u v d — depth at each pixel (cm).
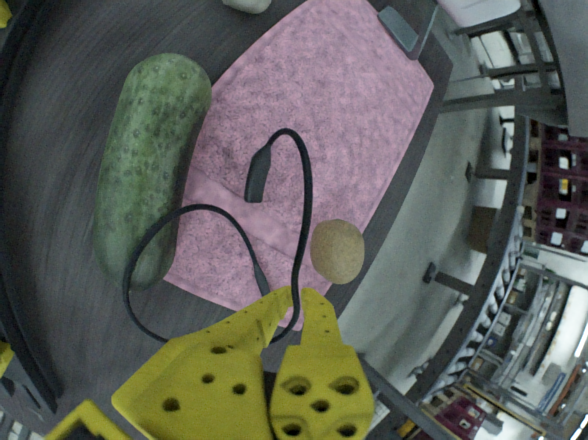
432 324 171.9
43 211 9.0
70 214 10.3
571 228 79.8
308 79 15.9
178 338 6.1
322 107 16.9
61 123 8.7
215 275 15.7
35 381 5.6
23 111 6.3
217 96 13.4
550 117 48.8
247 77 13.9
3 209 6.5
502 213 111.3
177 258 14.3
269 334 8.9
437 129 122.4
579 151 67.7
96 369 11.9
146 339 14.2
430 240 136.9
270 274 17.7
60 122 8.6
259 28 13.6
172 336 15.2
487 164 172.8
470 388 134.6
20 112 6.1
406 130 21.5
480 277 108.3
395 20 18.0
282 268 18.1
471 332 97.3
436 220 136.2
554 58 42.5
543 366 179.7
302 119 16.4
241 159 15.1
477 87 149.4
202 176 14.1
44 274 9.4
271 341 12.5
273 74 14.6
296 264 10.0
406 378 182.4
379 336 133.7
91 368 11.7
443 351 103.3
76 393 10.4
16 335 5.9
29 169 7.8
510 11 6.8
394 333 141.9
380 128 19.9
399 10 19.0
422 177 121.1
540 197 95.6
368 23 17.1
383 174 21.0
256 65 14.0
